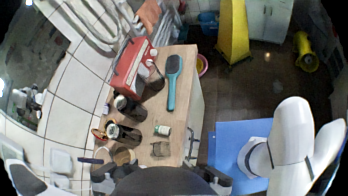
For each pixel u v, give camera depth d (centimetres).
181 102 42.2
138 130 41.3
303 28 97.7
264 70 115.0
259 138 44.3
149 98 46.7
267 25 98.5
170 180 5.1
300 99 14.1
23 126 15.8
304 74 90.9
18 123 13.5
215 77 131.5
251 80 116.8
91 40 42.0
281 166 13.3
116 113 49.2
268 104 102.0
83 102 42.8
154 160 37.6
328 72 63.0
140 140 40.0
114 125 31.7
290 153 12.4
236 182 41.3
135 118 39.7
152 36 88.4
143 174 6.1
